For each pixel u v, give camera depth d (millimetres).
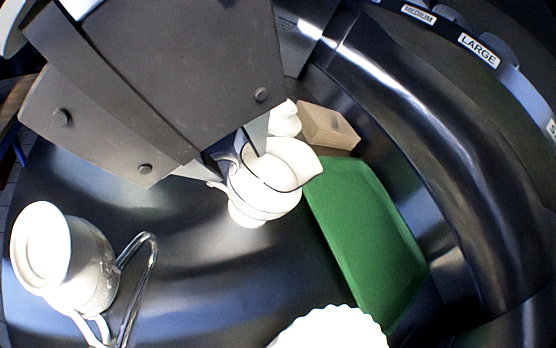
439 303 290
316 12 540
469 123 291
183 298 160
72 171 169
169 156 75
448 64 236
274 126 271
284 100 86
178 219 213
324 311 143
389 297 255
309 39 632
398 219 396
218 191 265
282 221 278
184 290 166
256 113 85
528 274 115
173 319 141
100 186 184
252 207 190
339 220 325
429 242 358
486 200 260
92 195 171
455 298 266
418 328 229
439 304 288
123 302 126
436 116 367
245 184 190
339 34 610
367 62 529
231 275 199
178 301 156
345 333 153
